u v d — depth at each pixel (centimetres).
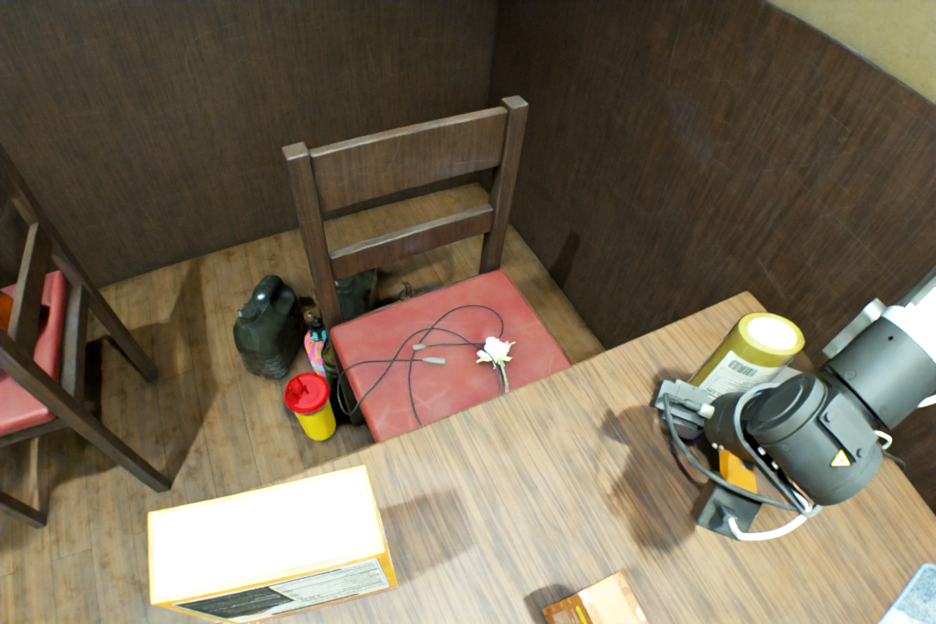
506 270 171.9
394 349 92.4
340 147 68.7
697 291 109.6
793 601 43.0
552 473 51.2
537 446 53.0
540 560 45.6
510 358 89.2
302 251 172.3
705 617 42.4
